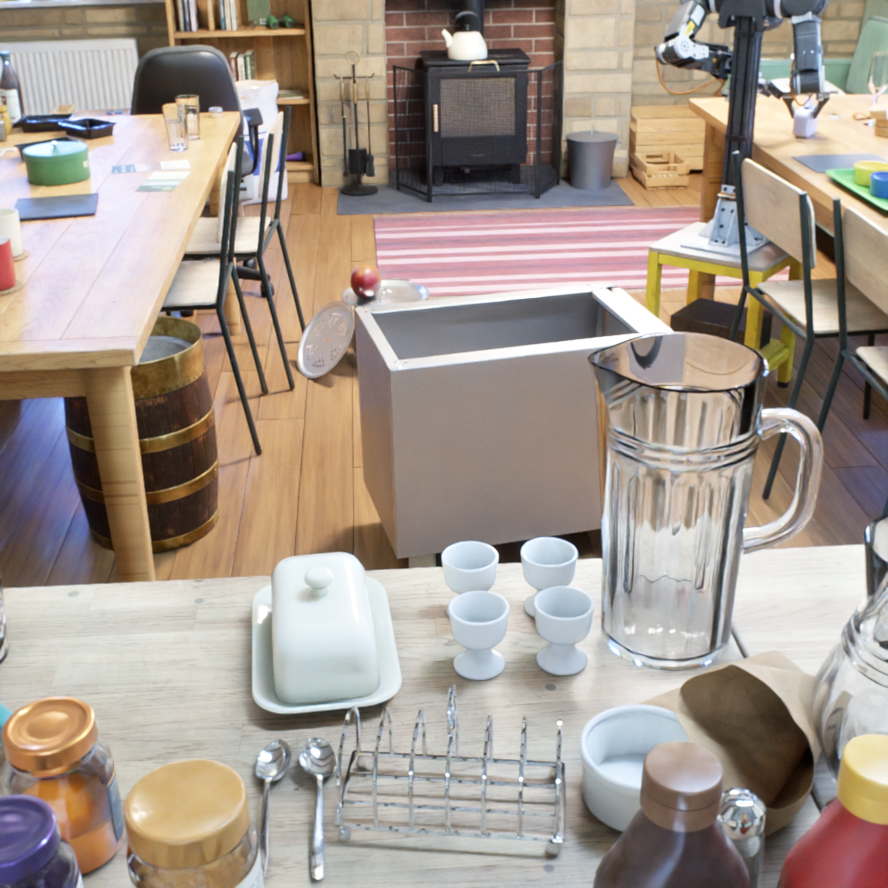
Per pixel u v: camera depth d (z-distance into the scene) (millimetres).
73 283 2380
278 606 976
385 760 891
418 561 2729
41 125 3762
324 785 868
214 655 1013
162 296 2358
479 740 910
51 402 3736
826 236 5232
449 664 997
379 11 5800
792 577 1108
